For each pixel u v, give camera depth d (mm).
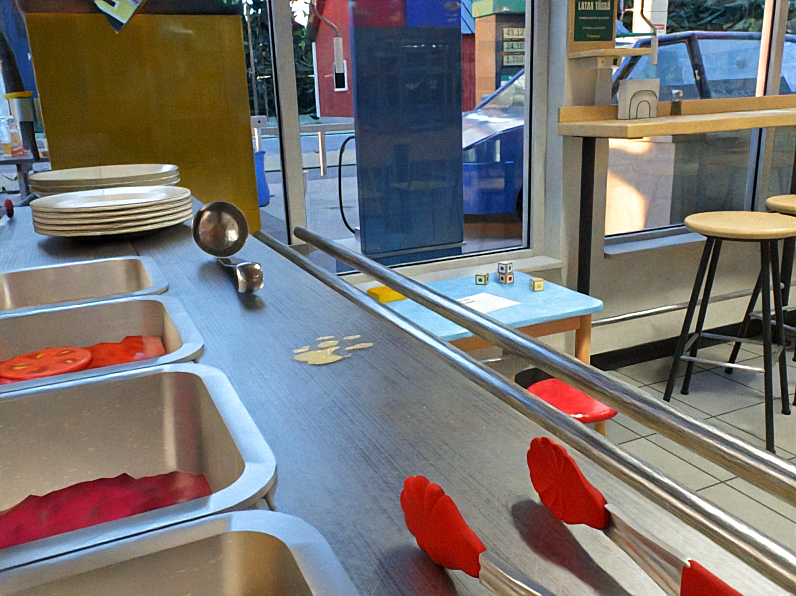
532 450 273
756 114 2327
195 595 255
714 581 192
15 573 238
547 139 2465
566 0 2269
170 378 413
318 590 224
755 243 2907
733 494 1873
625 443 2163
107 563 241
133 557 244
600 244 2566
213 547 255
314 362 427
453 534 224
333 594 222
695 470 1996
